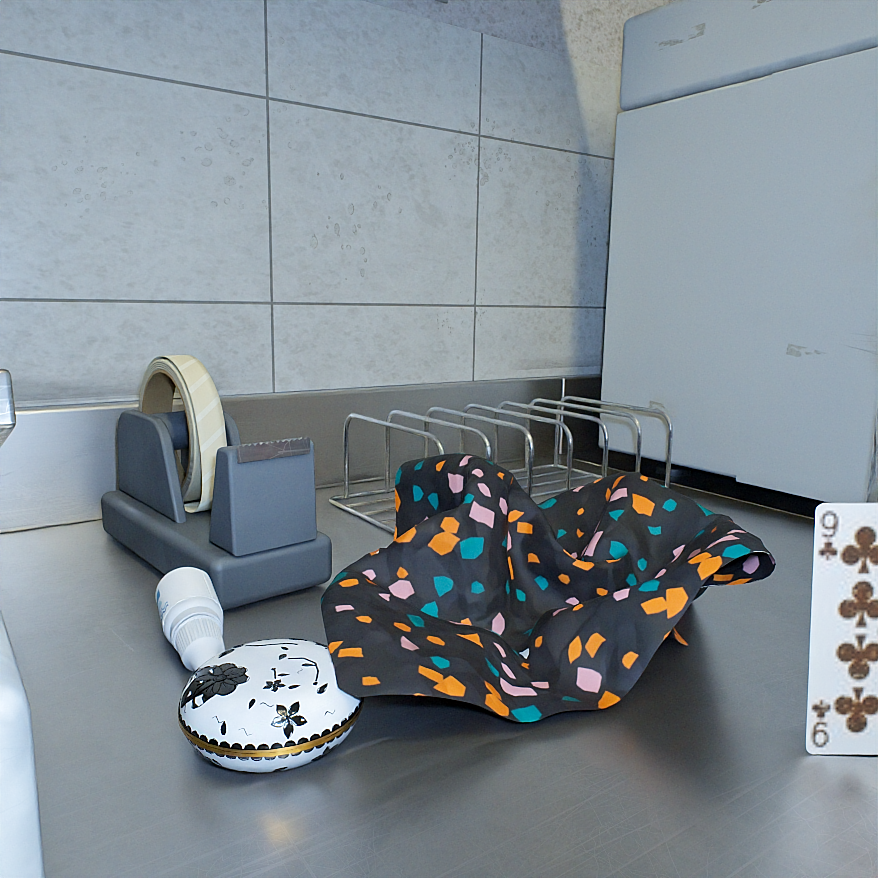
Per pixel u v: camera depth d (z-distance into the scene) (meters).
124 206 0.513
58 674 0.309
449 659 0.281
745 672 0.320
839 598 0.257
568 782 0.245
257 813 0.227
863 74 0.497
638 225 0.659
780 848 0.216
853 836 0.222
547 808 0.232
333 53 0.581
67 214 0.494
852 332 0.518
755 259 0.572
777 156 0.550
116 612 0.370
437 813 0.229
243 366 0.578
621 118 0.664
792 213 0.545
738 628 0.364
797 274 0.546
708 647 0.343
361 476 0.637
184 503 0.455
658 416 0.659
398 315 0.651
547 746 0.264
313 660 0.267
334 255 0.608
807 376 0.547
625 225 0.671
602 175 0.764
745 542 0.306
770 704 0.295
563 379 0.758
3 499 0.485
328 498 0.589
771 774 0.251
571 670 0.304
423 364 0.674
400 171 0.630
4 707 0.152
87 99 0.490
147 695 0.294
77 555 0.450
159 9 0.506
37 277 0.489
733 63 0.572
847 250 0.516
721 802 0.236
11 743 0.153
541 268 0.736
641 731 0.275
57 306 0.499
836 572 0.256
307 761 0.244
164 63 0.513
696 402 0.626
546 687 0.301
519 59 0.683
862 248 0.508
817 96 0.523
